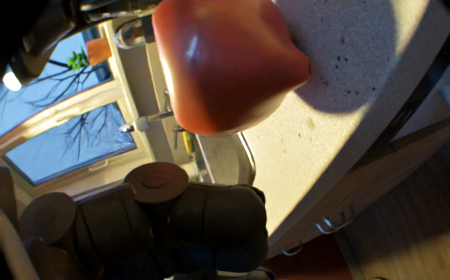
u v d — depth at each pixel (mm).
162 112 778
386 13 62
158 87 756
